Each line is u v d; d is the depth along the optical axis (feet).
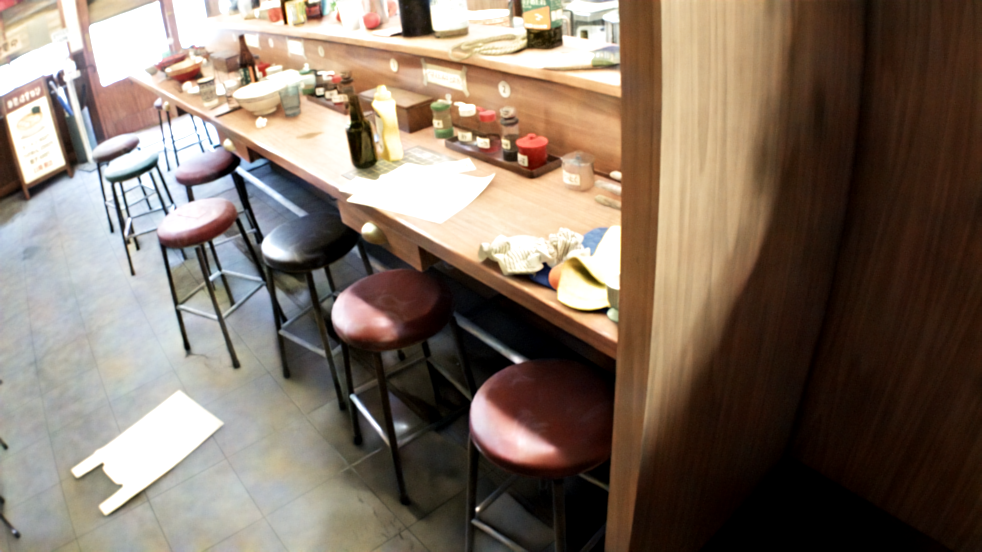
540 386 4.200
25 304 9.437
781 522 4.957
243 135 6.564
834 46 2.973
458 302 8.295
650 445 3.091
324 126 6.420
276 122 6.777
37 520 5.442
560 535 3.939
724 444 3.896
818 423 4.856
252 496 5.819
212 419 6.738
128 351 8.012
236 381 7.324
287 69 8.522
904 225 3.618
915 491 4.168
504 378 4.306
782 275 3.470
